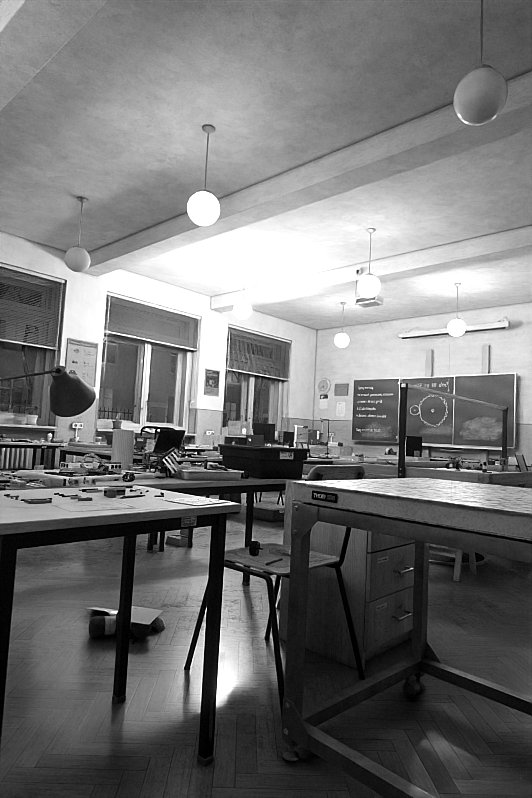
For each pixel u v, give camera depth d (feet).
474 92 8.049
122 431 8.181
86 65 11.147
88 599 9.094
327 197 15.085
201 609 6.548
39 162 15.351
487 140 11.896
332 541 7.298
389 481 5.711
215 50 10.519
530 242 17.826
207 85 11.585
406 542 7.600
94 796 4.227
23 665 6.468
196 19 9.757
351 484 5.040
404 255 21.104
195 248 21.793
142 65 11.058
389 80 11.126
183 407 28.632
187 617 8.456
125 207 18.141
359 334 34.092
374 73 10.939
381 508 4.282
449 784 4.608
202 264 23.797
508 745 5.264
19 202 18.180
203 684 4.786
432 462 17.003
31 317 22.498
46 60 10.037
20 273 22.176
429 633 8.298
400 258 21.218
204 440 27.522
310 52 10.440
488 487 5.576
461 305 28.409
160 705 5.688
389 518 4.257
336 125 12.807
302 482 4.978
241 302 22.959
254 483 7.737
